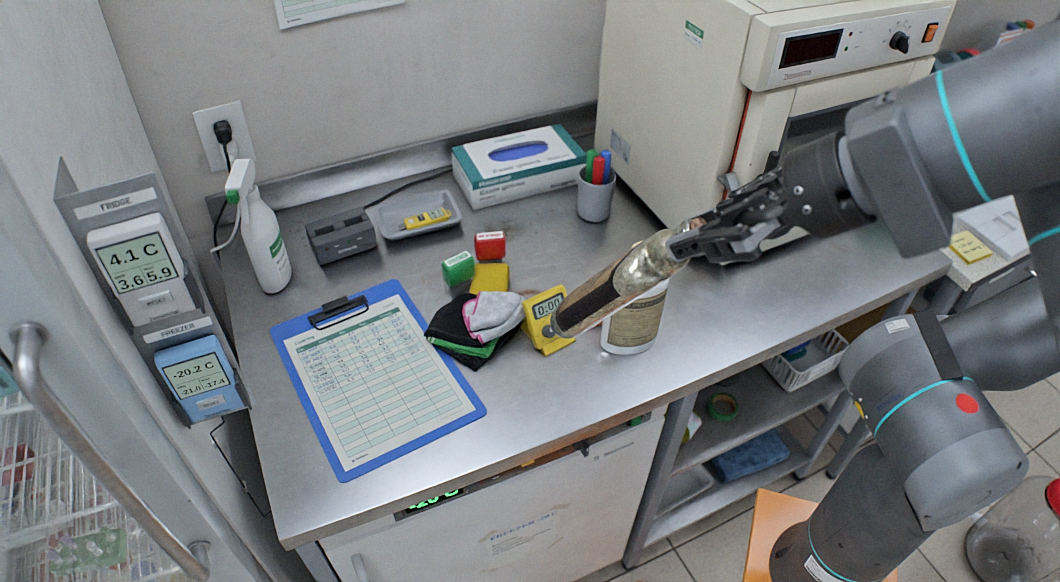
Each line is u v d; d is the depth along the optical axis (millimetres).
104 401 517
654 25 1078
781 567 867
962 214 1349
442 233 1233
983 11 1905
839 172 462
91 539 896
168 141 1098
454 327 1038
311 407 943
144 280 567
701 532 1719
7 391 608
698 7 962
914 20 961
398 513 949
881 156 408
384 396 962
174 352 642
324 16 1085
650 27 1091
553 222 1262
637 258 610
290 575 1075
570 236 1234
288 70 1121
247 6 1020
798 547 835
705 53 981
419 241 1215
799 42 878
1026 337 617
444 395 966
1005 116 371
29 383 418
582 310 655
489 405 960
